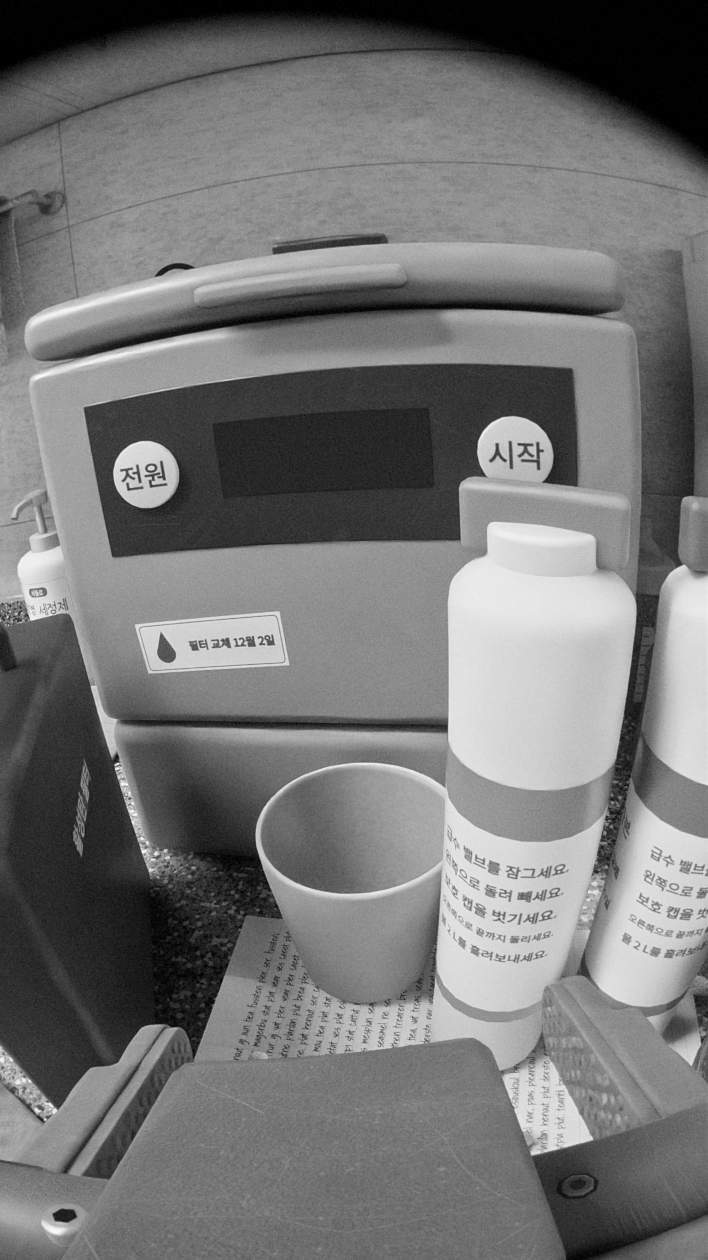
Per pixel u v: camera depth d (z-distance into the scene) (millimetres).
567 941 200
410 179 373
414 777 288
